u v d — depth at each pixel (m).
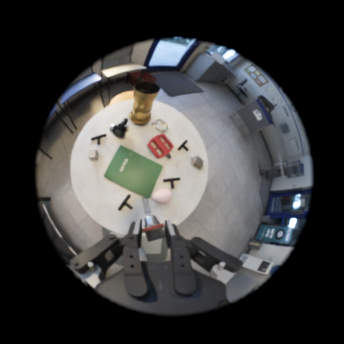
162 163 0.437
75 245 0.473
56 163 0.498
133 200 0.371
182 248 0.071
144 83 0.249
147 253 0.534
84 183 0.293
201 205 1.109
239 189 1.466
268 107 0.907
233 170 1.443
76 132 0.631
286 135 1.766
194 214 1.060
